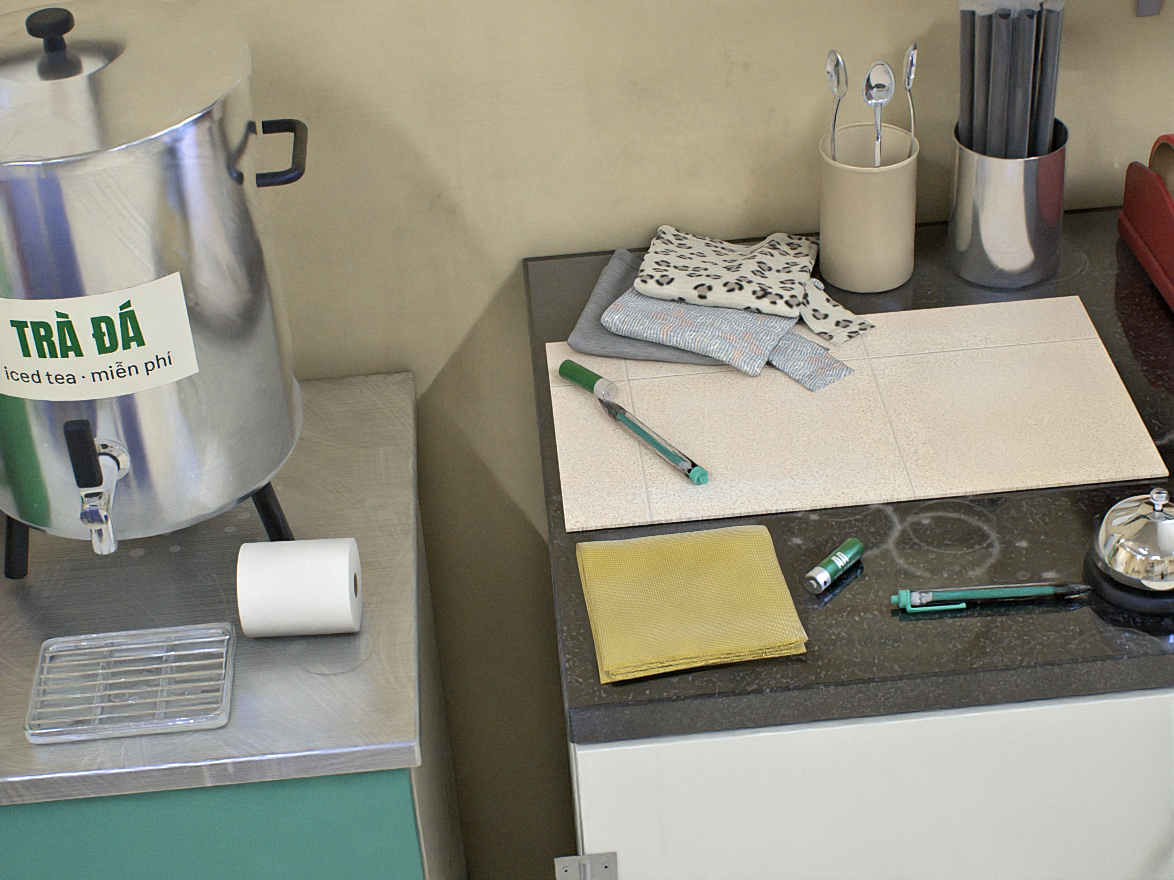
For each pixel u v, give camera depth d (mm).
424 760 1622
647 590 1373
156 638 1513
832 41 1657
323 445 1715
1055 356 1571
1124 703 1321
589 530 1438
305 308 1761
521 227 1732
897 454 1482
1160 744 1344
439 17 1621
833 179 1622
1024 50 1556
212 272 1421
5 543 1569
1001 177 1602
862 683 1298
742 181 1722
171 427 1454
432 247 1736
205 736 1439
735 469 1479
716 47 1652
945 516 1427
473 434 1846
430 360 1799
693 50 1652
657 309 1599
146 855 1486
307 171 1688
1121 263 1681
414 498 1651
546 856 2153
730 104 1682
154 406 1440
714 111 1684
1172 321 1607
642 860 1370
